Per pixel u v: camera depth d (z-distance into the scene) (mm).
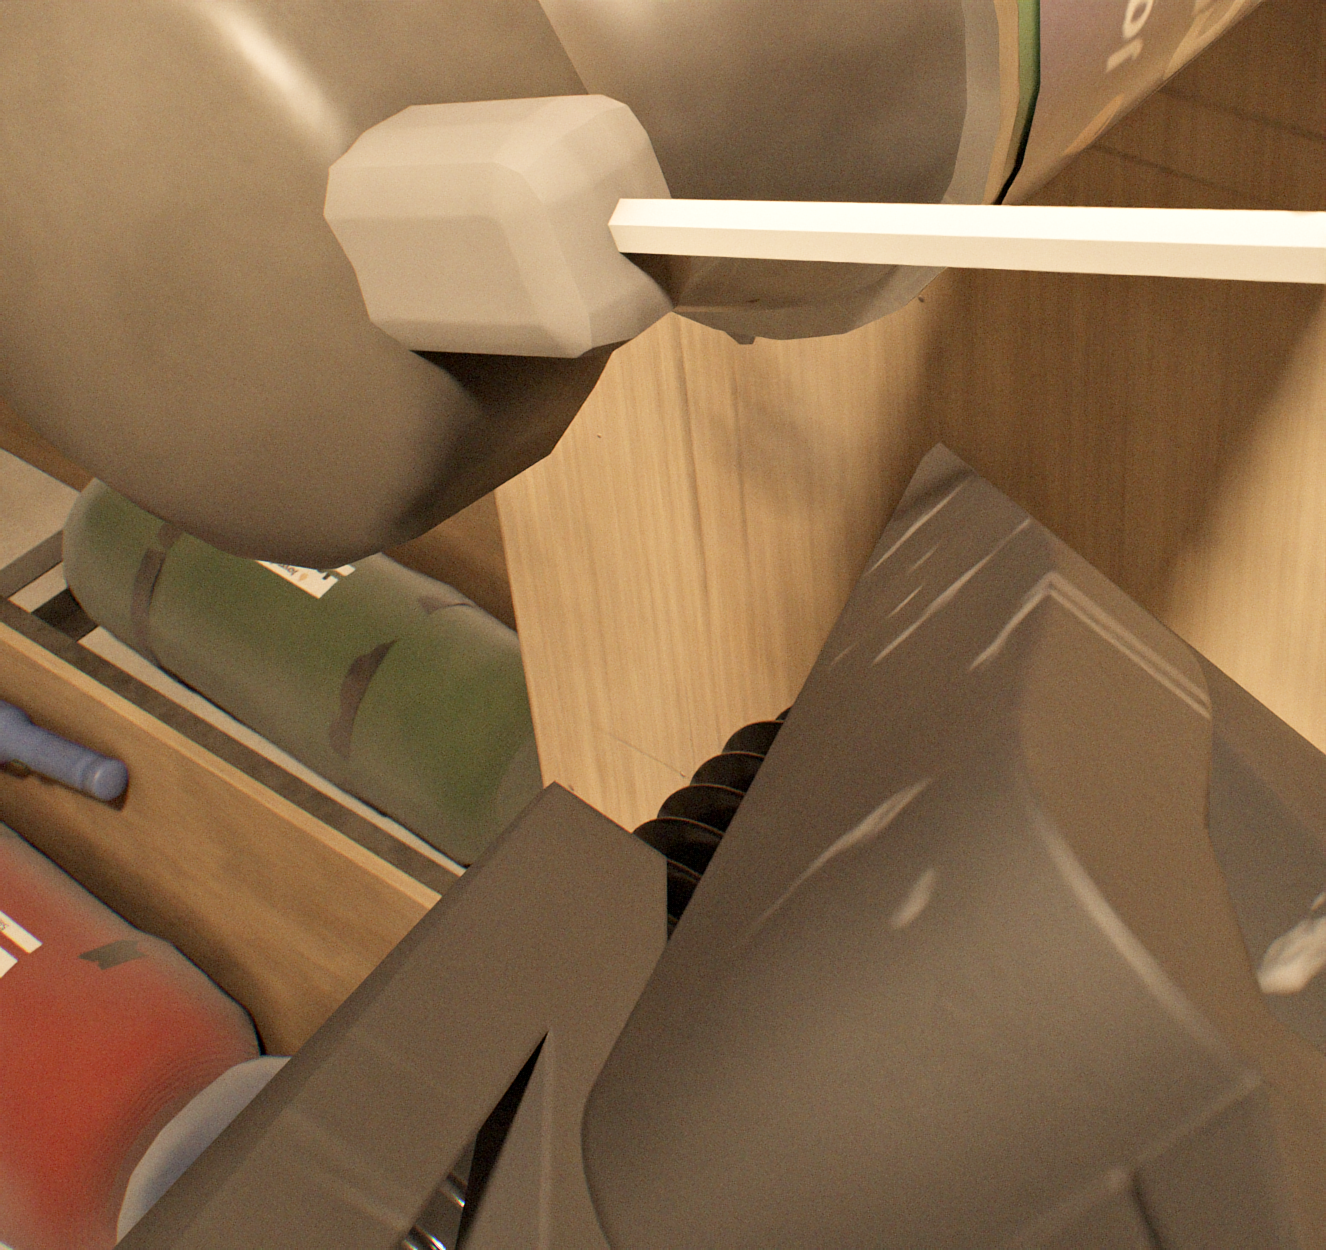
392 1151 125
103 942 1708
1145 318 322
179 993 1687
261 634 2050
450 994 134
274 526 127
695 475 406
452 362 116
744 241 98
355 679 1995
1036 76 146
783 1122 64
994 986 61
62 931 1706
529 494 442
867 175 144
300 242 112
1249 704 117
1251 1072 59
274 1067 1602
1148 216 83
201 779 1586
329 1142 122
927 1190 62
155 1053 1635
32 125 116
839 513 386
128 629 2148
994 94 142
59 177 116
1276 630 337
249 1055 1722
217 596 2079
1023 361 341
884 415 367
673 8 132
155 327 118
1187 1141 60
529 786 2005
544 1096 135
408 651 1995
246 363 116
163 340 118
